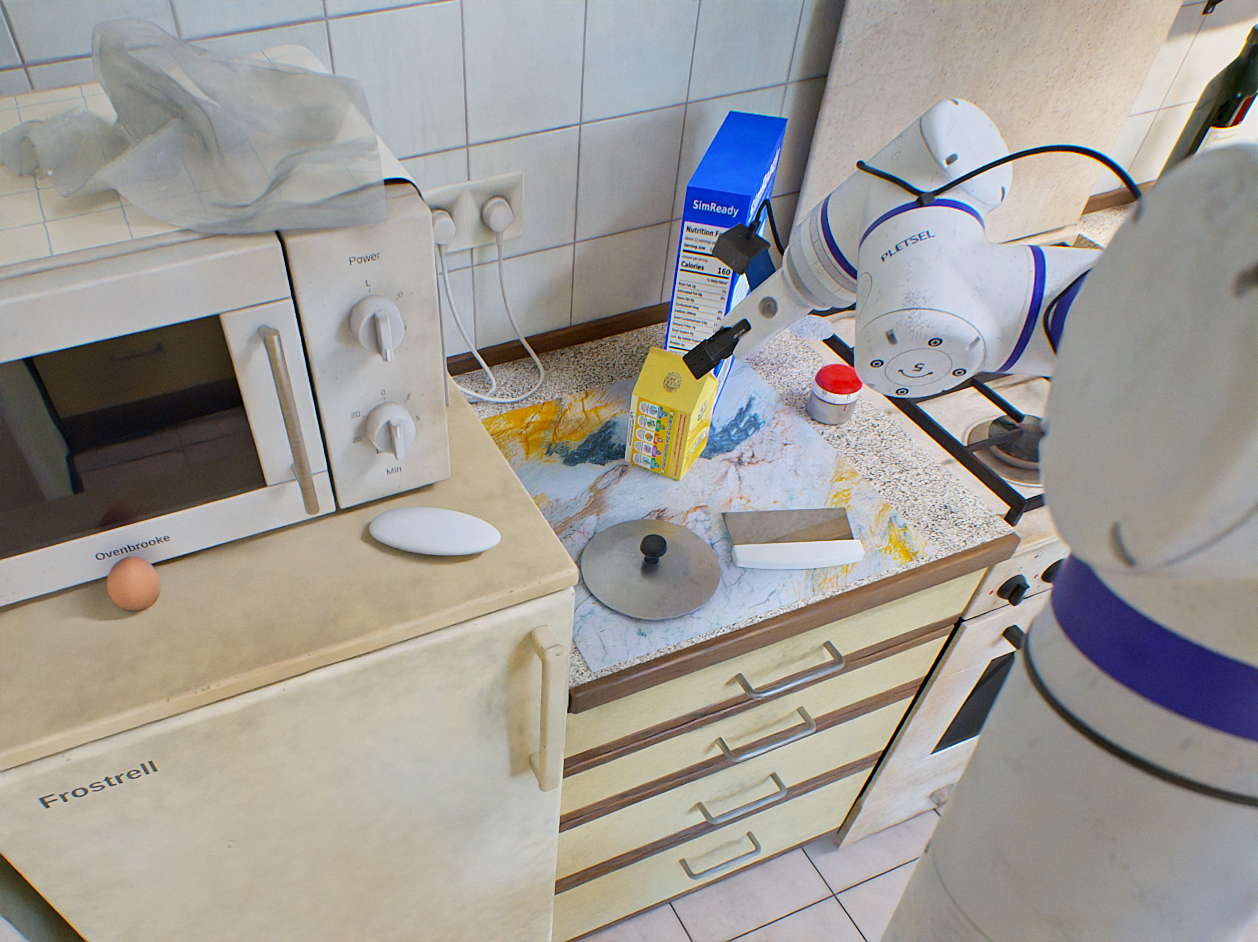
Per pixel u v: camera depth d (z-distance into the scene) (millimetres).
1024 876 365
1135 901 338
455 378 1326
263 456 775
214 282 653
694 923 1761
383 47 995
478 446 929
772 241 1392
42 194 693
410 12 981
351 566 827
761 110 1226
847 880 1811
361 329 700
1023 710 352
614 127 1163
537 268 1268
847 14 1120
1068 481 304
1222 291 234
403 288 713
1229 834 309
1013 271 729
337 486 830
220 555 838
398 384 776
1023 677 355
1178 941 345
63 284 619
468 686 883
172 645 773
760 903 1784
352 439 798
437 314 742
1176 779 304
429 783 986
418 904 1197
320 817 950
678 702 1118
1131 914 342
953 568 1098
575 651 1013
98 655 767
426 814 1032
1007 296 729
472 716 924
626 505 1154
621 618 1039
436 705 885
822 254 859
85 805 789
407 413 786
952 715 1488
